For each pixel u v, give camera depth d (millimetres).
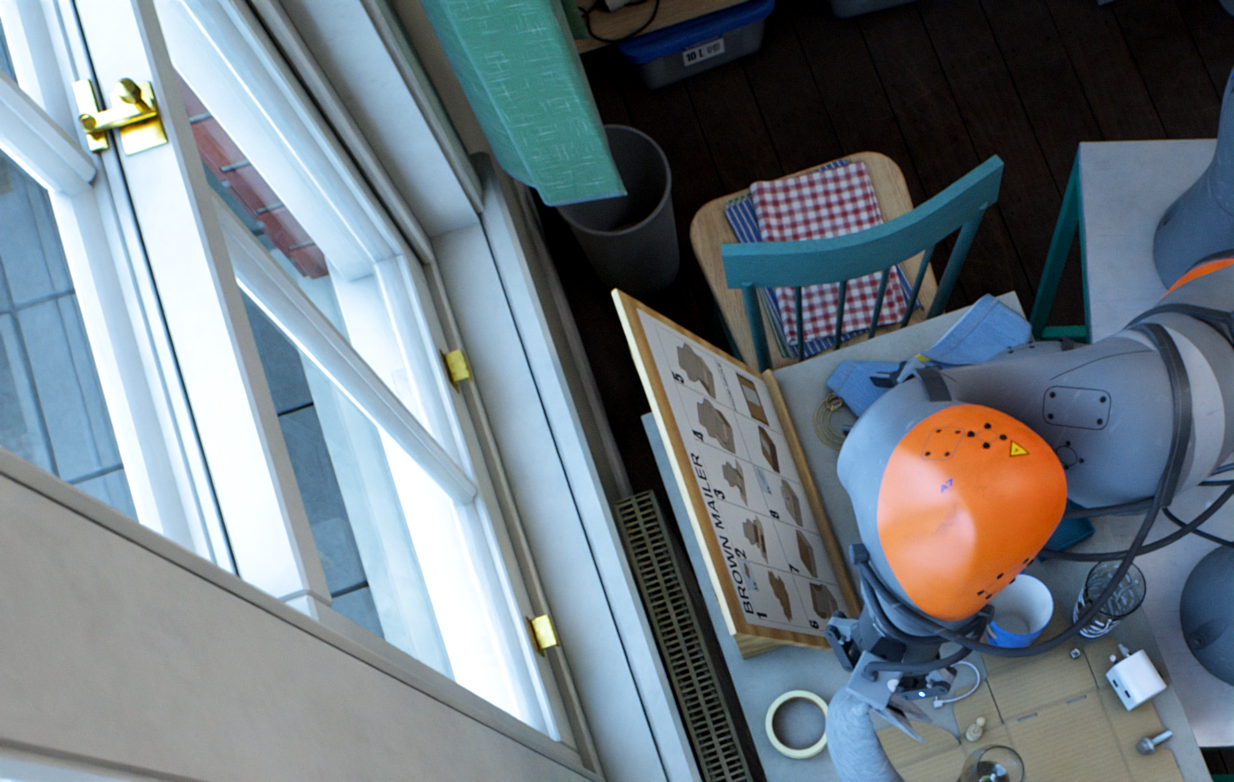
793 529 1432
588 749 1346
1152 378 758
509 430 1428
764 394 1520
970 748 1487
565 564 1403
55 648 395
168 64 762
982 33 2488
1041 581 1523
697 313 2391
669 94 2464
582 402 2073
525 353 1451
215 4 970
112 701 418
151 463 687
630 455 2346
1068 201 1816
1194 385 769
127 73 732
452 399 1328
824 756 1488
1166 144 1714
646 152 2192
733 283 1489
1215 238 1558
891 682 839
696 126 2453
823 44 2483
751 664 1505
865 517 733
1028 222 2424
